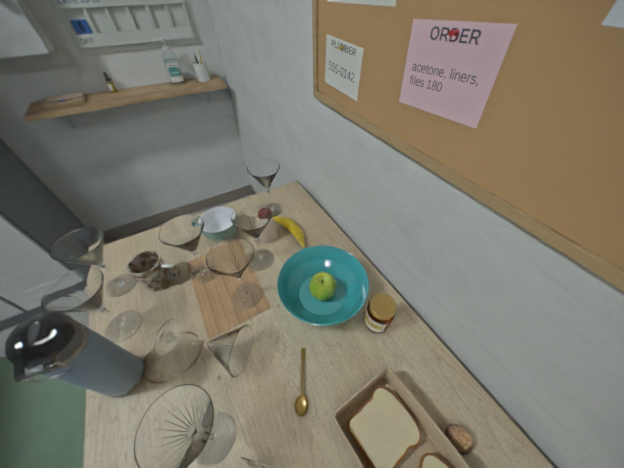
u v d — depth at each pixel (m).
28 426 0.716
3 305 1.272
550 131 0.300
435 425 0.457
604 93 0.253
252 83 1.183
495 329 0.494
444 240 0.522
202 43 1.405
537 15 0.274
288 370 0.572
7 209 1.086
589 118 0.268
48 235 1.277
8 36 0.977
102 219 1.721
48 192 1.431
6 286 1.224
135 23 1.223
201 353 0.597
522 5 0.281
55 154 1.383
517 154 0.339
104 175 1.564
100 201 1.644
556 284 0.369
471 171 0.403
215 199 2.062
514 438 0.491
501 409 0.523
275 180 1.457
